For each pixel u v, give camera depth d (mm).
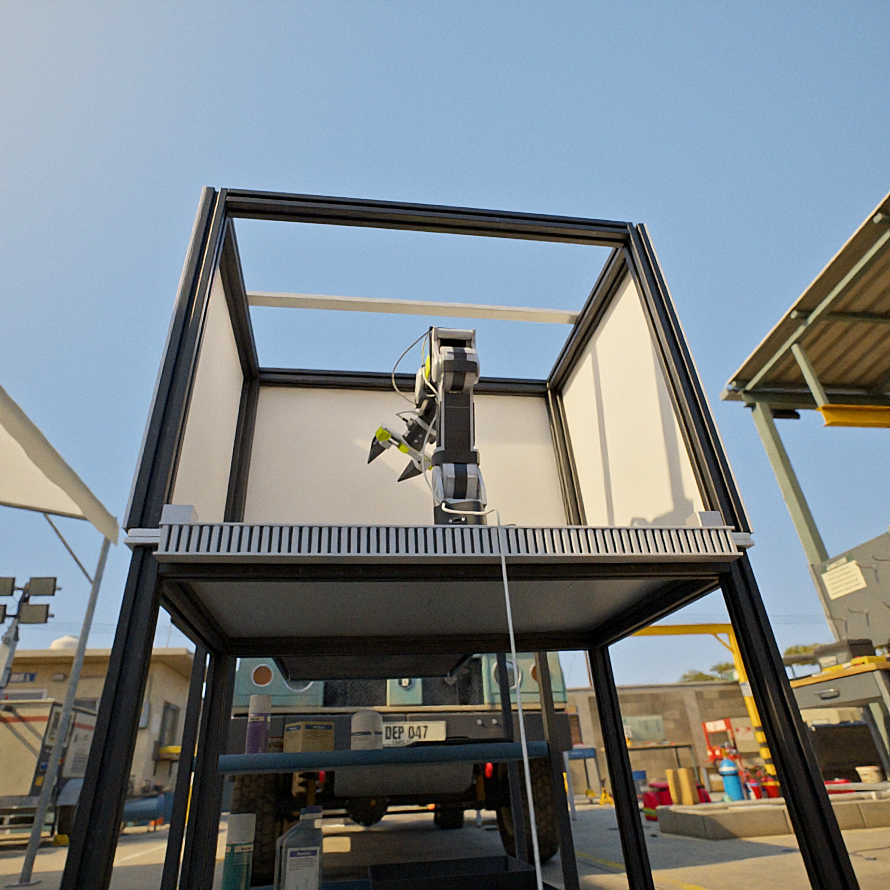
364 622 1154
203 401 1138
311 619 1116
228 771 1352
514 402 1692
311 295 1383
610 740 1213
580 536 800
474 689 3341
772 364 4653
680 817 4277
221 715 1147
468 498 971
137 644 689
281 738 1539
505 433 1632
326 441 1542
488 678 3221
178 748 9076
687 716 13536
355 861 3842
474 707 3132
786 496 4448
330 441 1543
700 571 842
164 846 5571
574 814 6146
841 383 5123
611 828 4991
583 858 3438
